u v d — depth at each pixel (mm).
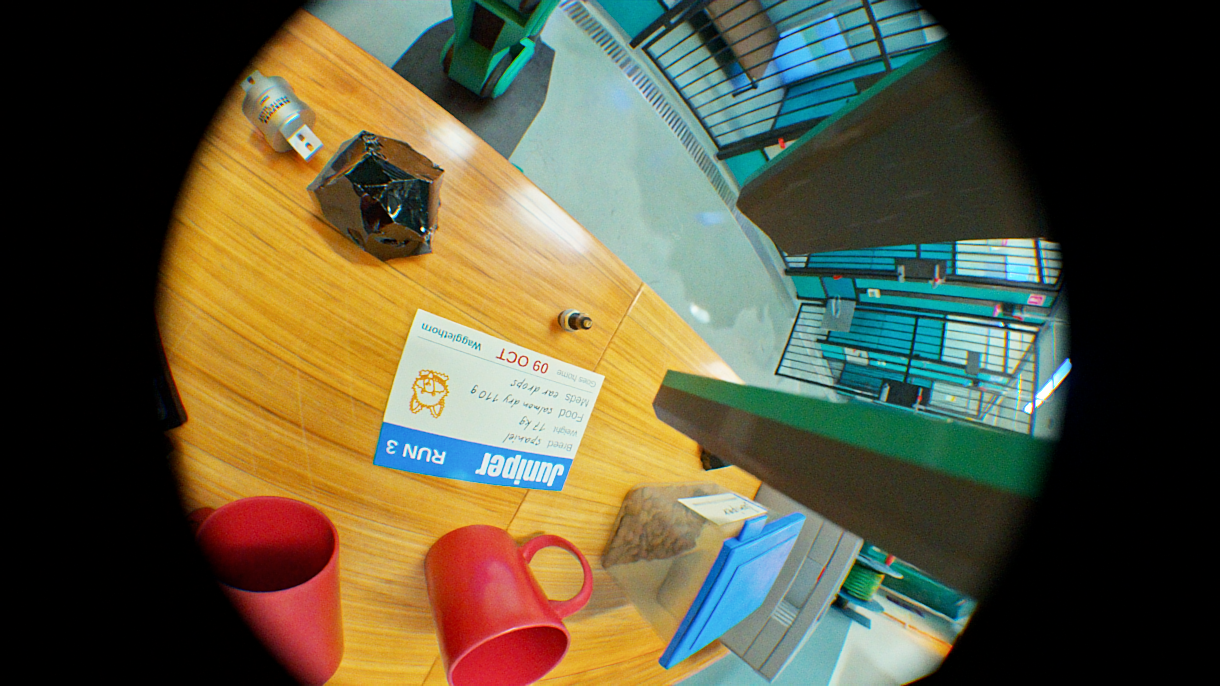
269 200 104
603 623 316
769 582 257
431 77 635
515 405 211
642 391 279
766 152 1343
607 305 243
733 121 1622
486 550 181
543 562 247
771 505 445
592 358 243
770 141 1263
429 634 189
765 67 1476
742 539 194
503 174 180
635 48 1135
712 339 1768
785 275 2176
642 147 1280
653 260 1420
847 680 432
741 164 1511
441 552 176
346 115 118
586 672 317
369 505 159
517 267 198
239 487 107
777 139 1230
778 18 1487
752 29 1373
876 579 887
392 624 169
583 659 311
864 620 848
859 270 1664
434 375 176
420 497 180
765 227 59
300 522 129
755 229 1886
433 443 180
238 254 99
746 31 1340
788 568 373
